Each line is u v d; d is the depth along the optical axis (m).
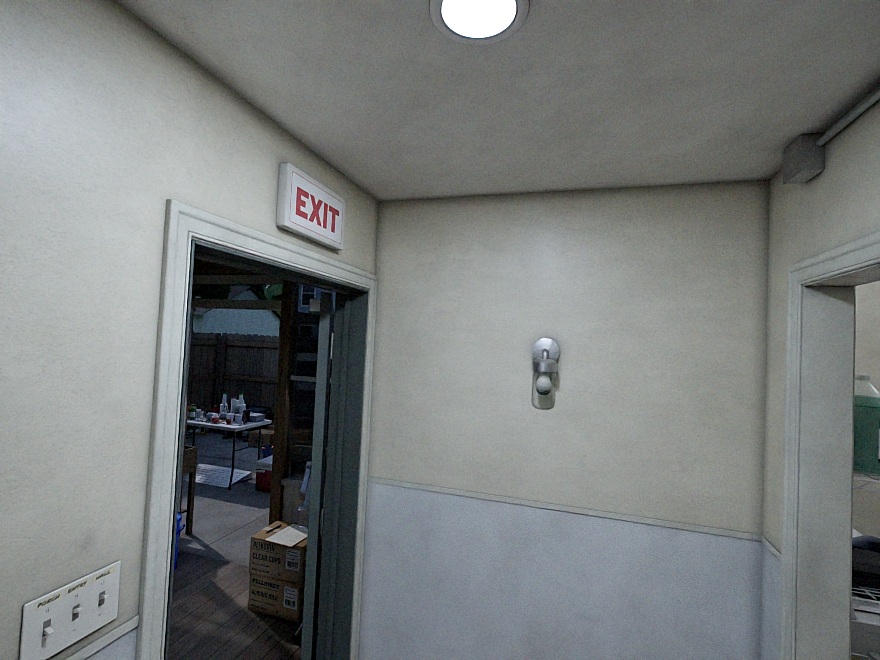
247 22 0.874
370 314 1.905
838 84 0.983
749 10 0.785
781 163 1.393
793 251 1.339
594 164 1.466
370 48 0.935
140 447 0.912
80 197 0.785
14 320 0.699
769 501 1.437
